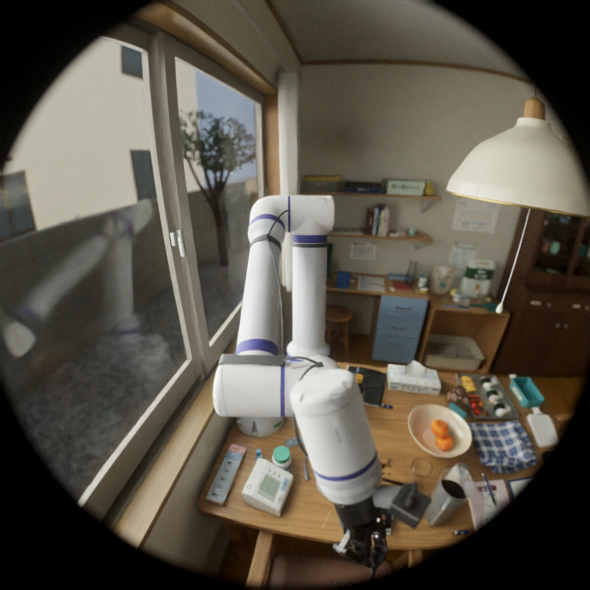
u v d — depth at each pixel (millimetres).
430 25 1159
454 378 1267
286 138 1301
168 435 783
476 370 2241
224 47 725
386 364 2377
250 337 533
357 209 2240
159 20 510
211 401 914
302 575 742
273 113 1387
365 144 2031
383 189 2138
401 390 1209
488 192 518
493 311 1986
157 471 675
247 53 918
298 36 1442
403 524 703
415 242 2254
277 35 1239
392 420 1064
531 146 467
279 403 457
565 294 1757
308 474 867
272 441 985
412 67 1751
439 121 1860
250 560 1073
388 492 336
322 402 340
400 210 2176
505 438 927
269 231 744
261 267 663
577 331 1837
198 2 568
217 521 983
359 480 338
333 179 2000
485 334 2285
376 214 2057
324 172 2174
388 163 2053
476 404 1079
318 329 919
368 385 1234
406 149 1987
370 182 2136
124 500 586
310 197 850
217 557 976
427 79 1763
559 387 1968
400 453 928
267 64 1147
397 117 1910
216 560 964
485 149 548
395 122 1927
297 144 1401
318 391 356
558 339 1901
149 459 706
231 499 785
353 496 339
